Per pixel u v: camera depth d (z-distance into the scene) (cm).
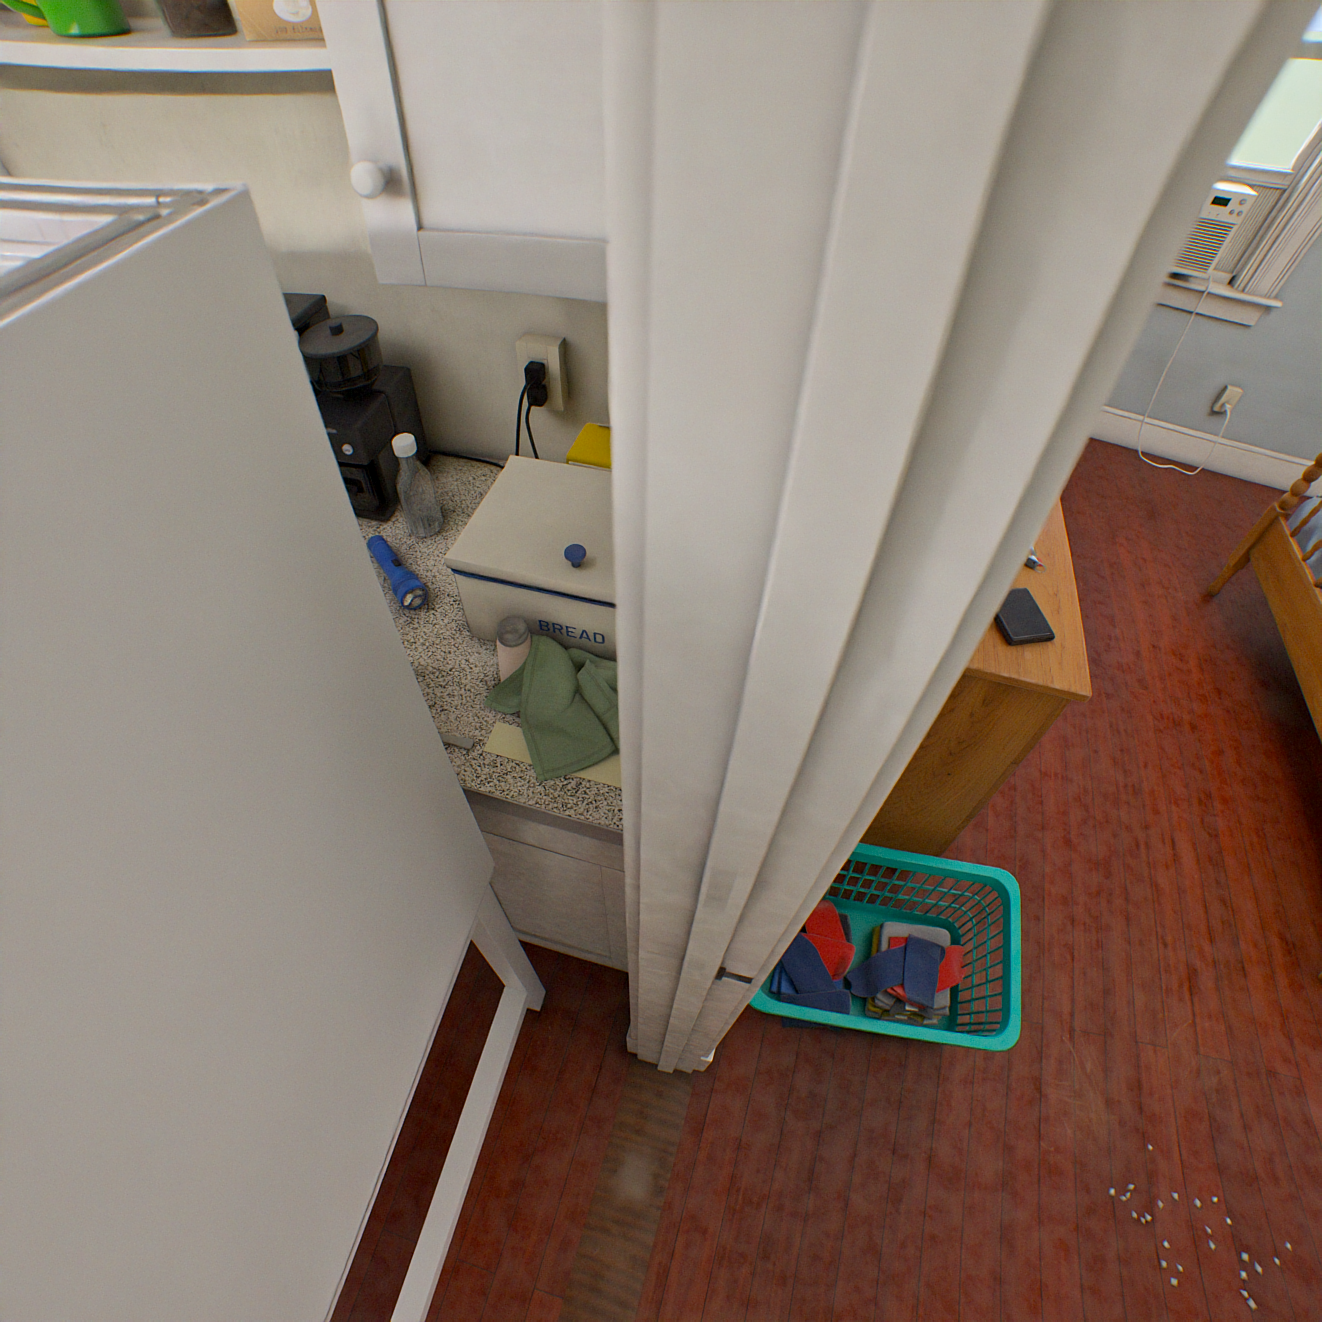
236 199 28.0
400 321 109.3
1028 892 170.6
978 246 15.7
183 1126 36.4
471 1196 128.1
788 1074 145.1
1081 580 240.8
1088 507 267.0
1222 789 188.2
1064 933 163.5
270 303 32.2
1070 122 13.1
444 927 77.5
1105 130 13.0
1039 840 179.6
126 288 24.0
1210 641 224.6
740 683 32.1
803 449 20.7
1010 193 14.5
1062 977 156.7
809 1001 151.1
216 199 27.8
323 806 48.3
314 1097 52.2
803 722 31.2
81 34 65.5
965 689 116.5
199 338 28.4
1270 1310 116.3
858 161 14.2
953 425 19.8
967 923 166.1
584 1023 151.7
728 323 19.4
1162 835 179.5
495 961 117.8
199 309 27.9
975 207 14.2
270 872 42.8
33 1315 28.4
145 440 27.0
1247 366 252.1
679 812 43.8
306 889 47.5
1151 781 190.3
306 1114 51.2
